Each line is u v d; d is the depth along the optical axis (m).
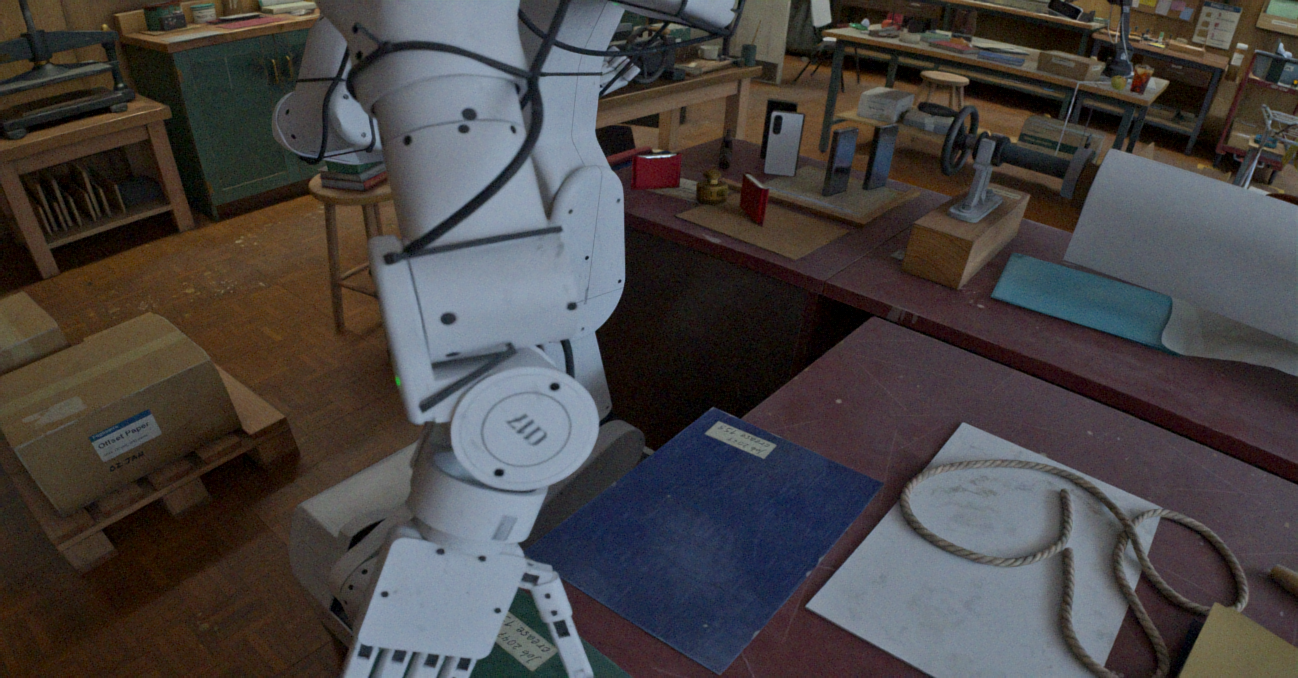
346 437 1.864
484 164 0.360
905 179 3.712
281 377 2.076
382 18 0.345
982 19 5.705
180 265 2.672
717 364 1.404
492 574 0.414
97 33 2.476
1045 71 3.073
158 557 1.480
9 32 2.496
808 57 6.606
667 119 3.175
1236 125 4.504
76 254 2.752
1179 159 4.555
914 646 0.593
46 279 2.563
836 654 0.591
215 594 1.411
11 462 1.513
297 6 3.077
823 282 1.137
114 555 1.467
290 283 2.562
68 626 1.298
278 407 1.957
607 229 0.898
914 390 0.923
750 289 1.259
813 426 0.857
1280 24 4.189
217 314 2.367
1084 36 4.730
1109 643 0.586
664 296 1.405
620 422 1.230
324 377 2.085
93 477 1.411
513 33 0.377
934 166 3.933
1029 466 0.785
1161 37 4.607
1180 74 4.426
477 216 0.362
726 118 2.978
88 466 1.392
